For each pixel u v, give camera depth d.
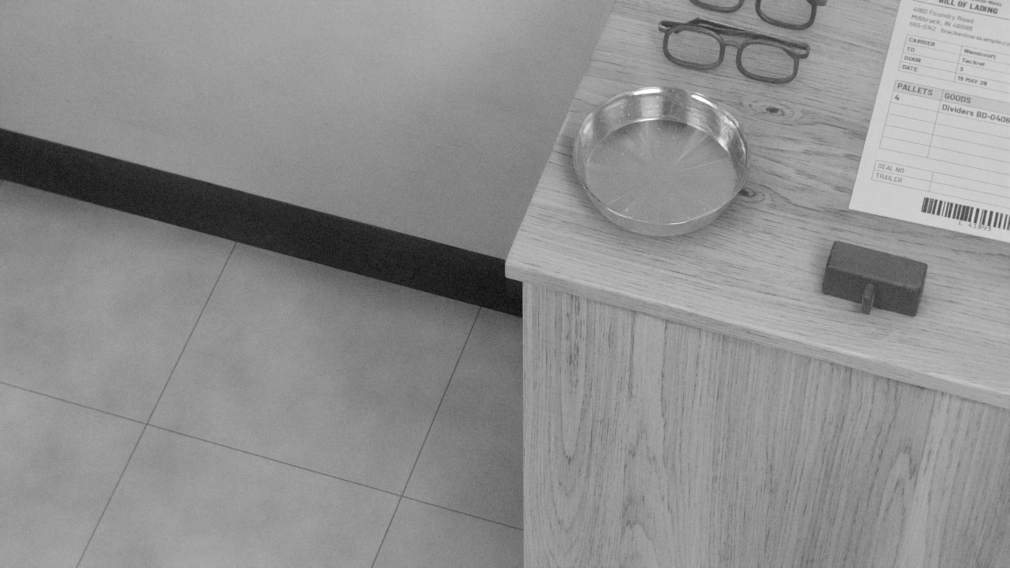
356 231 3.074
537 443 2.466
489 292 3.086
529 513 2.568
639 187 2.275
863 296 2.186
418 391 3.042
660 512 2.494
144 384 3.042
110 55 2.962
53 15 2.936
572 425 2.424
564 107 2.789
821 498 2.392
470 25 2.733
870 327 2.205
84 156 3.126
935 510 2.351
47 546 2.911
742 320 2.207
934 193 2.289
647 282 2.229
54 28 2.955
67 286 3.124
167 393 3.035
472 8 2.711
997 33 2.401
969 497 2.319
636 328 2.276
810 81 2.365
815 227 2.267
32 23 2.960
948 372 2.179
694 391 2.322
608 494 2.497
